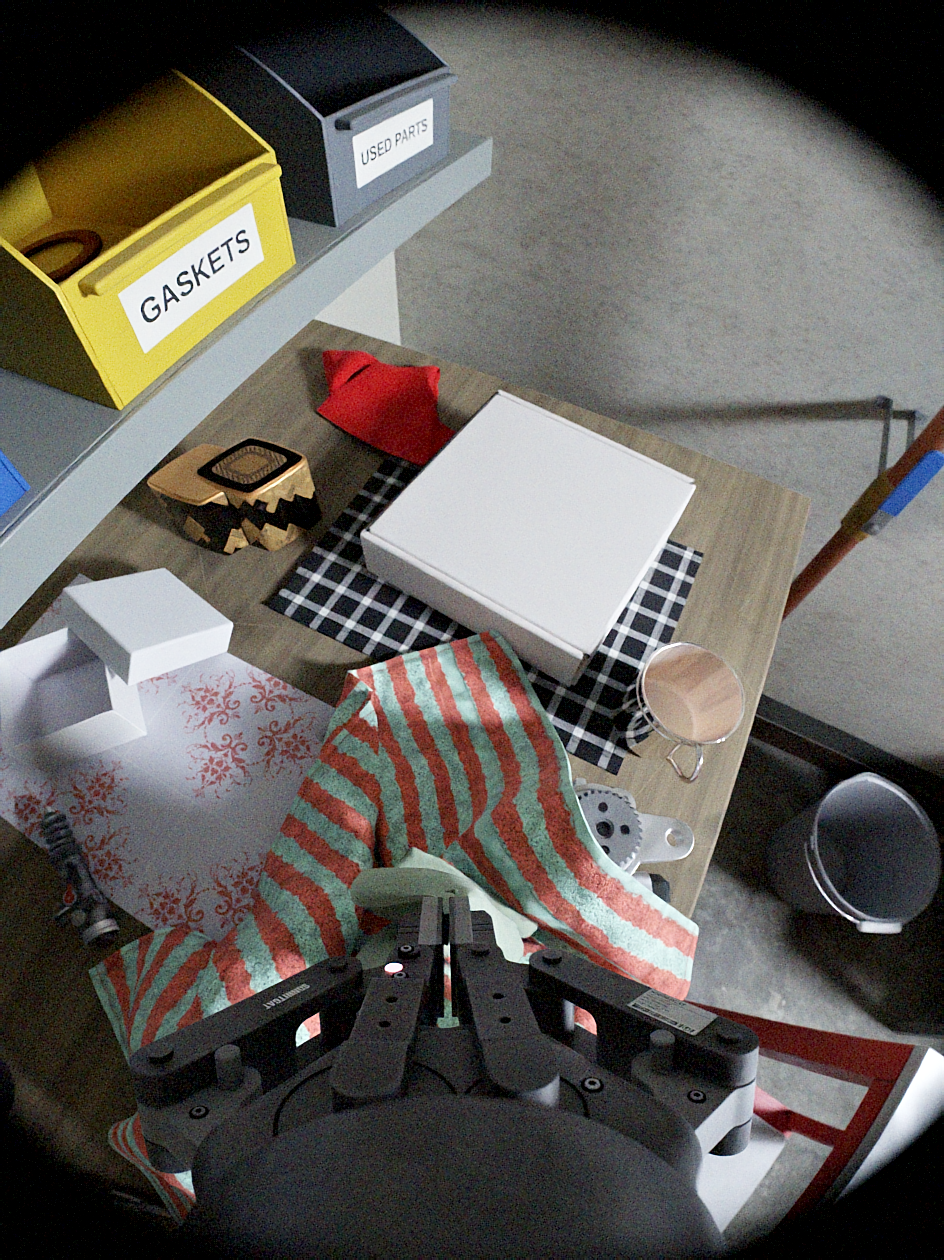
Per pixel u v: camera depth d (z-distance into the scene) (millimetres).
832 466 732
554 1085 87
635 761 438
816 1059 429
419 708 448
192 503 452
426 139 350
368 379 609
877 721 1107
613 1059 119
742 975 1137
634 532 468
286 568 510
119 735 419
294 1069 120
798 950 1158
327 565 508
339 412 592
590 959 366
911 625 874
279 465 465
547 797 320
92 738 406
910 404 613
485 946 147
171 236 215
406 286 812
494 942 163
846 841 1235
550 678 464
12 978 351
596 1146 58
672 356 719
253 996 125
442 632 480
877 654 963
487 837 321
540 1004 136
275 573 507
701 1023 110
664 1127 84
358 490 553
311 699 453
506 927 240
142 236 214
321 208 317
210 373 277
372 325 814
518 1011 112
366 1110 61
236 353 286
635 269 648
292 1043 120
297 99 263
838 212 495
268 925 310
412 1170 51
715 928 1180
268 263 286
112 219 324
